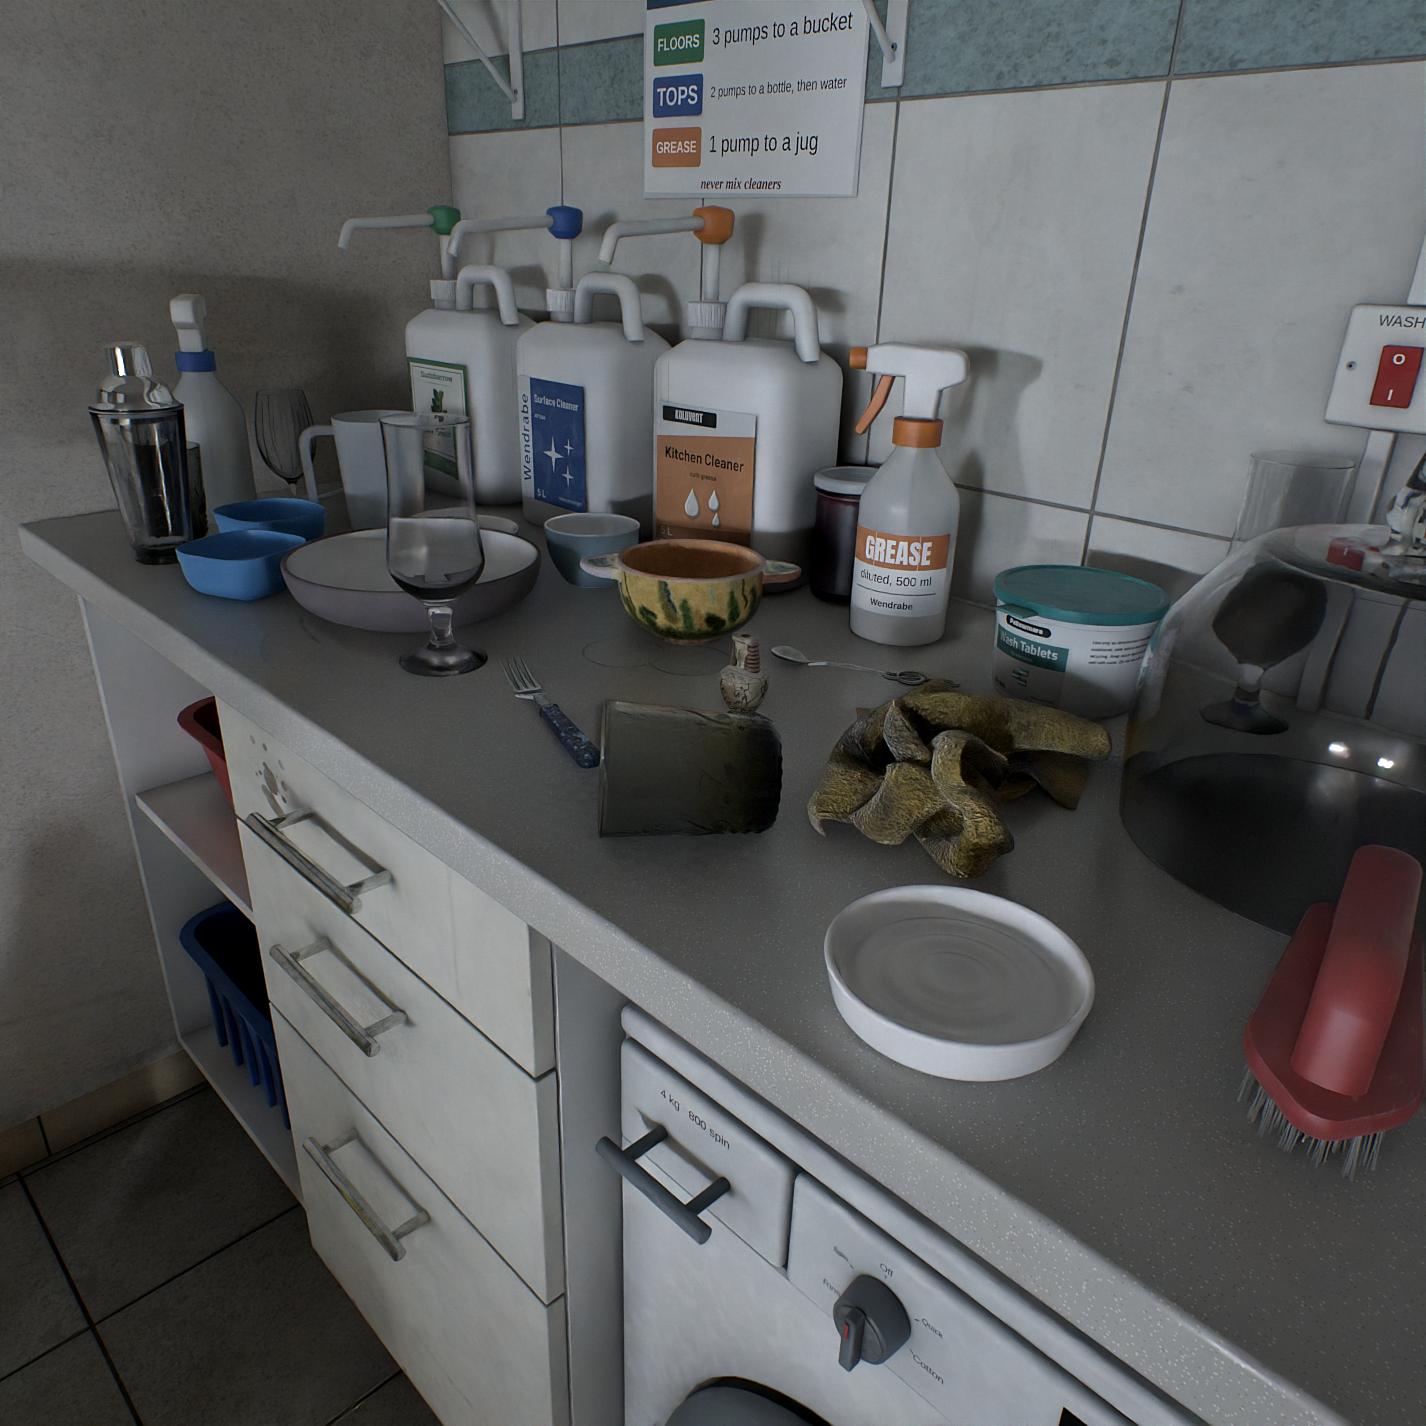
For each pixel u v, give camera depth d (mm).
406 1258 1003
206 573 961
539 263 1372
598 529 1099
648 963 517
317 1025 1004
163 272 1251
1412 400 733
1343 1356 336
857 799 623
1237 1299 354
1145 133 819
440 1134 852
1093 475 922
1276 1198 392
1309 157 747
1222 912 563
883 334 1034
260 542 1046
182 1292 1303
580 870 582
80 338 1213
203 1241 1370
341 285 1402
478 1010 735
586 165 1263
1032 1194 391
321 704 776
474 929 705
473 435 1319
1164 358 854
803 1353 686
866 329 1046
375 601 868
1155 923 552
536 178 1332
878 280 1021
